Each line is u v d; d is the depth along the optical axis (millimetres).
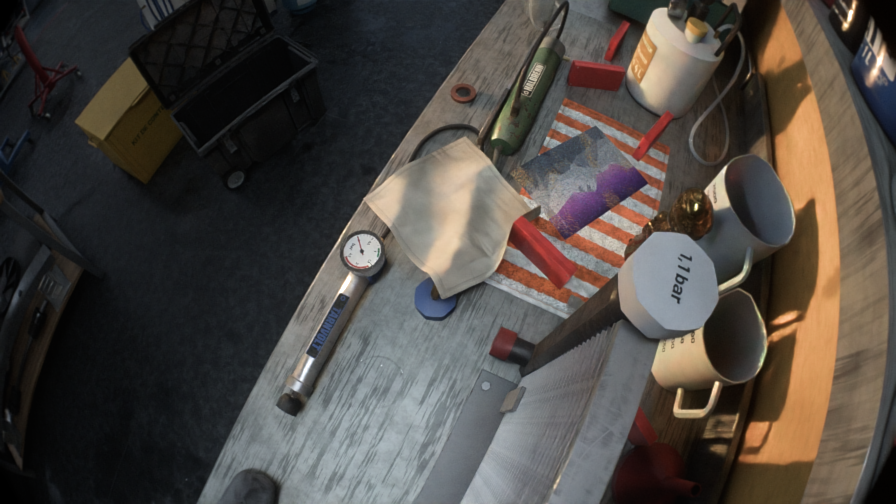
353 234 562
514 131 650
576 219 640
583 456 201
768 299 518
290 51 1634
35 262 1187
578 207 648
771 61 691
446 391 545
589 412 211
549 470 226
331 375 552
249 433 515
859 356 97
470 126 708
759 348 416
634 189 663
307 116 1787
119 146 1462
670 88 658
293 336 573
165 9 1471
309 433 519
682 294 196
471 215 629
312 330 577
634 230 633
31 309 1291
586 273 605
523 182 666
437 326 580
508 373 554
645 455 475
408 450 513
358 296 572
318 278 608
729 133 732
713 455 447
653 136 639
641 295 199
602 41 829
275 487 486
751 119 716
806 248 448
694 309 194
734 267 493
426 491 485
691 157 701
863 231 116
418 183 666
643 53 661
